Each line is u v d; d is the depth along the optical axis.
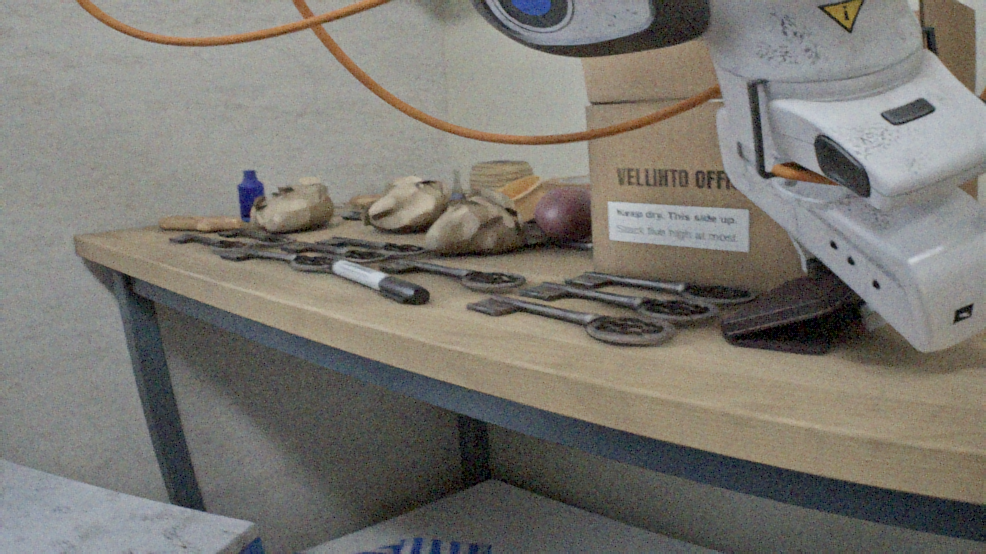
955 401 0.269
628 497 1.128
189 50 1.006
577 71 1.104
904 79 0.268
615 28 0.287
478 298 0.524
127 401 0.958
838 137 0.261
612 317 0.434
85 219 0.924
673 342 0.398
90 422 0.922
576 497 1.208
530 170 1.029
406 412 1.274
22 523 0.467
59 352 0.899
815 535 0.891
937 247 0.268
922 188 0.244
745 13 0.267
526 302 0.480
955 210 0.277
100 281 0.938
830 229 0.341
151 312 0.893
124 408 0.955
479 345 0.415
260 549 0.498
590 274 0.559
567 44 0.303
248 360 1.081
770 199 0.401
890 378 0.307
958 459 0.226
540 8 0.299
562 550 1.009
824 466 0.267
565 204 0.668
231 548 0.465
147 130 0.974
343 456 1.191
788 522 0.923
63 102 0.898
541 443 1.252
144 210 0.976
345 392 1.192
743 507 0.977
